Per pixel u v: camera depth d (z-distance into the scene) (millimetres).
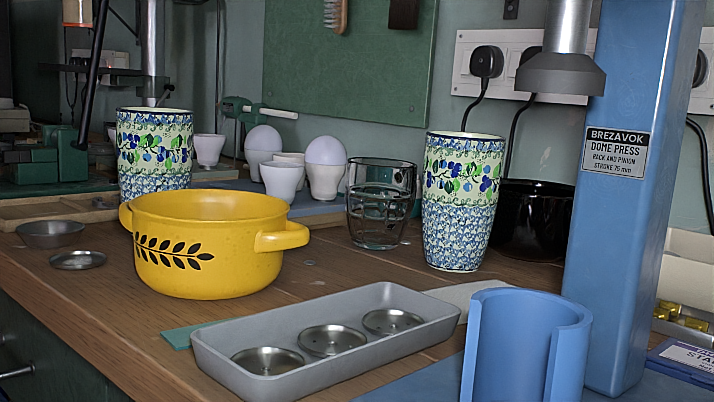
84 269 582
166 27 1574
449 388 367
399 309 512
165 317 483
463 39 910
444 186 627
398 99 1047
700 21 344
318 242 734
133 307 499
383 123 1092
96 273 573
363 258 680
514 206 685
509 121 918
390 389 361
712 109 693
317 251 695
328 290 570
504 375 344
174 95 1578
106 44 1817
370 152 1120
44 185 883
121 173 685
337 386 394
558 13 278
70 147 907
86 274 569
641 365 382
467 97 965
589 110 359
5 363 732
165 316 485
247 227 512
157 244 509
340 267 642
